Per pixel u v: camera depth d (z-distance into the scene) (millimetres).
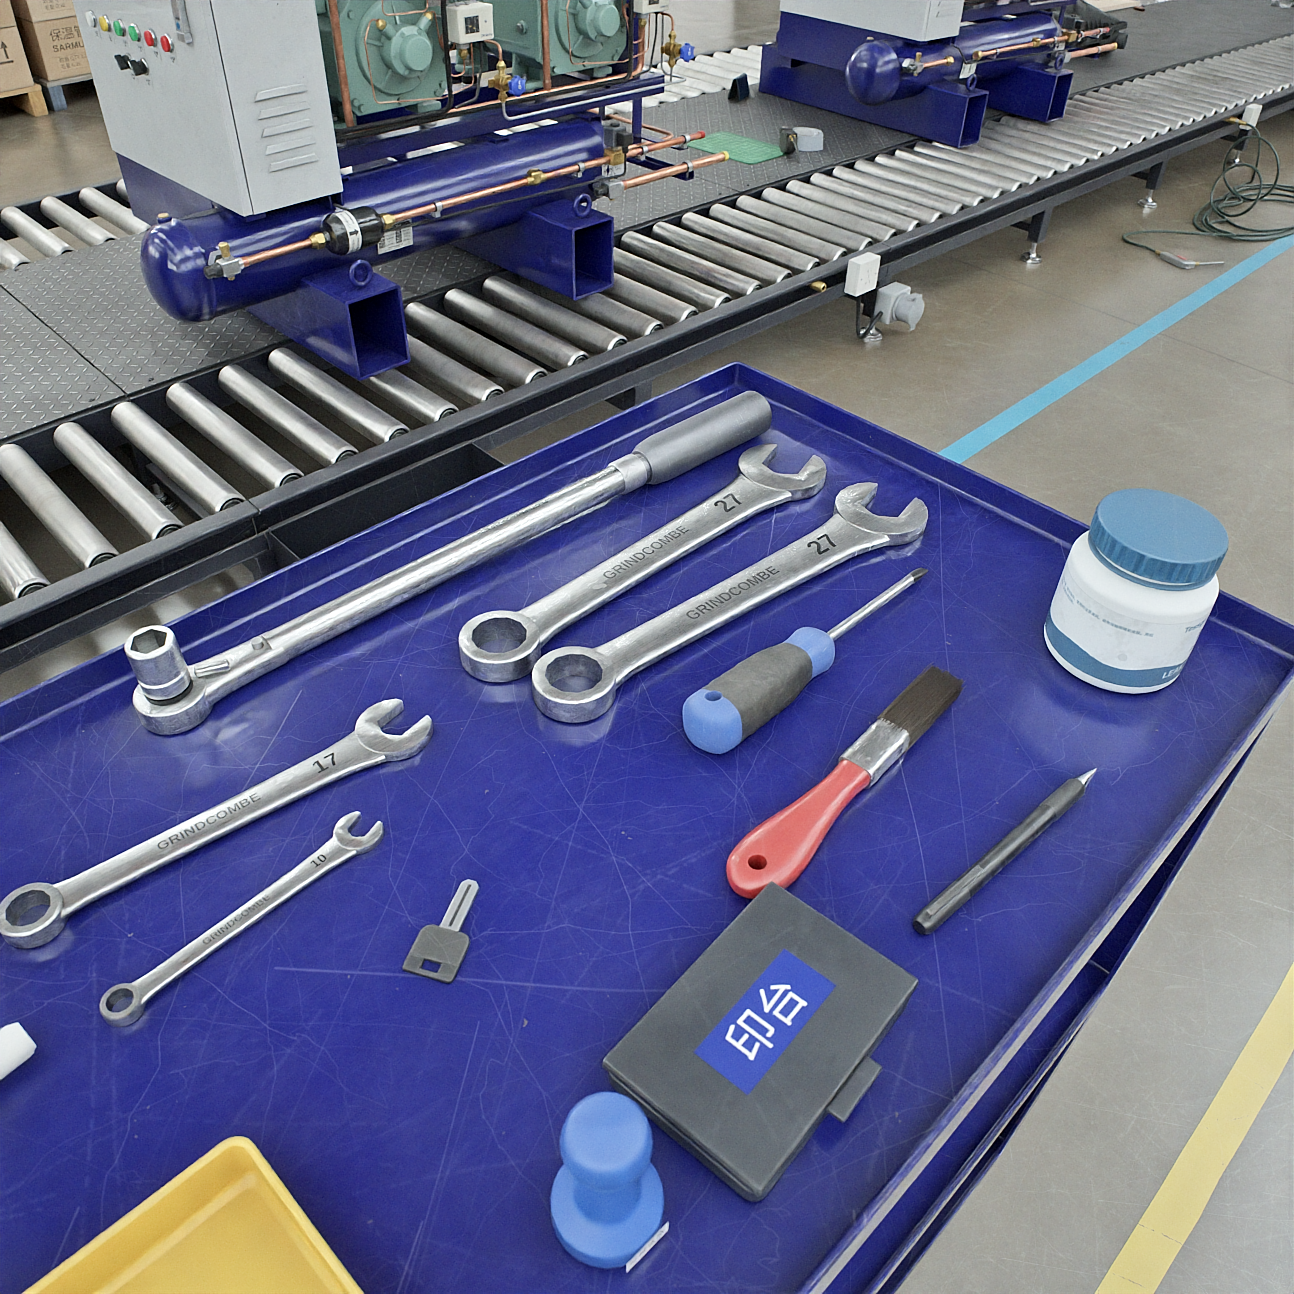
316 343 2076
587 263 2418
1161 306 3099
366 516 1872
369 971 433
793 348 2784
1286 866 1527
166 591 1652
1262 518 2238
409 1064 403
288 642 562
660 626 588
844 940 429
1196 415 2582
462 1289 342
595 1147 310
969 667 586
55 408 1929
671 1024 399
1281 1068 1283
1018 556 667
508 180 2227
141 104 1942
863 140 3386
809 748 536
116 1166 368
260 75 1737
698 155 3198
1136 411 2585
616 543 665
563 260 2291
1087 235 3543
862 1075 387
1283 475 2379
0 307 2270
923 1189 700
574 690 563
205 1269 340
